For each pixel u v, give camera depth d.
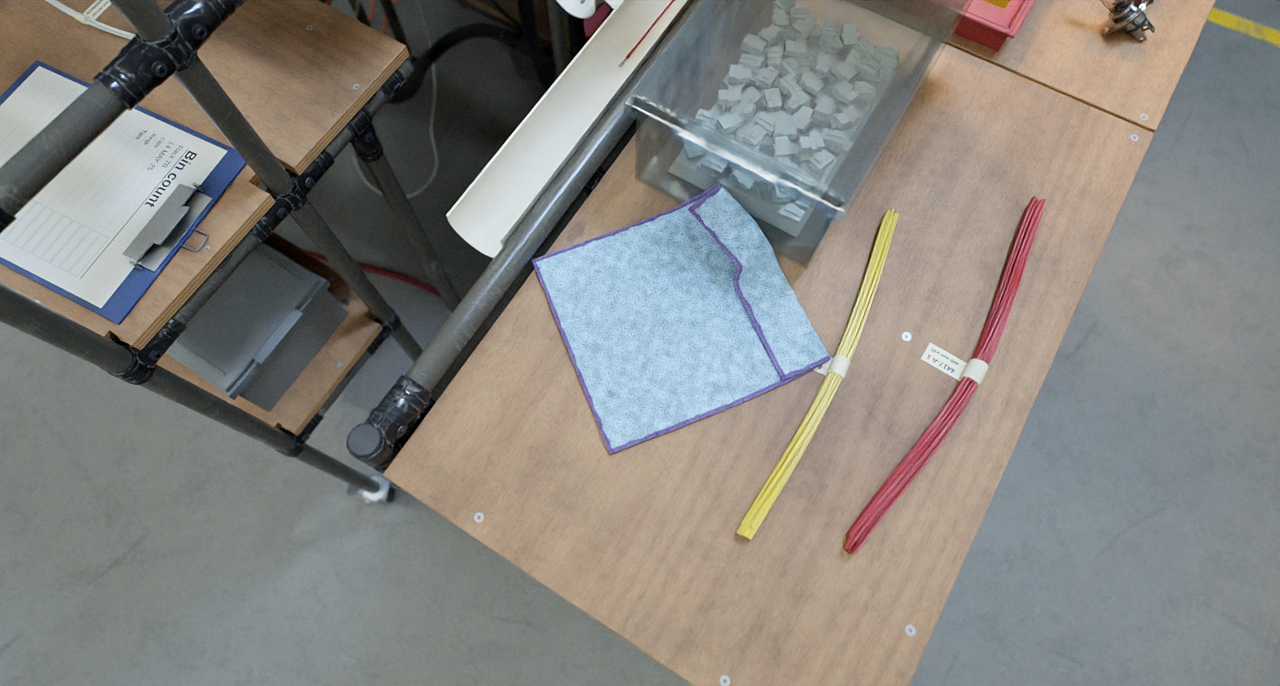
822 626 0.564
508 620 1.482
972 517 0.591
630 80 0.737
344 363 1.101
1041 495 1.554
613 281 0.670
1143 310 1.704
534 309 0.665
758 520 0.582
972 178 0.707
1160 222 1.788
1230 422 1.605
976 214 0.693
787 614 0.567
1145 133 0.723
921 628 0.562
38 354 1.711
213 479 1.597
